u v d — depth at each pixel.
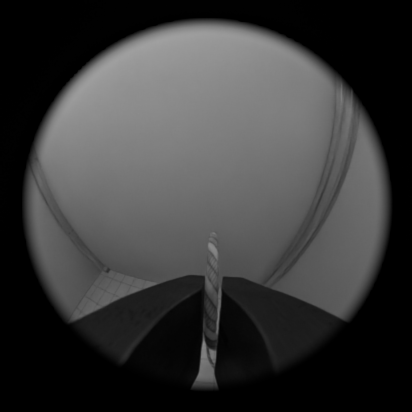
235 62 0.067
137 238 0.226
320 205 0.136
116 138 0.116
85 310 0.187
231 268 0.272
